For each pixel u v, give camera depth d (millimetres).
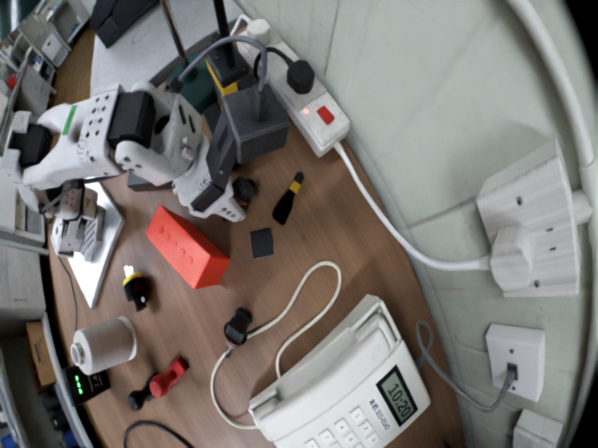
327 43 228
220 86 170
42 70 1234
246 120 128
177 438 215
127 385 230
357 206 271
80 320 244
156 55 326
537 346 58
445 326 242
